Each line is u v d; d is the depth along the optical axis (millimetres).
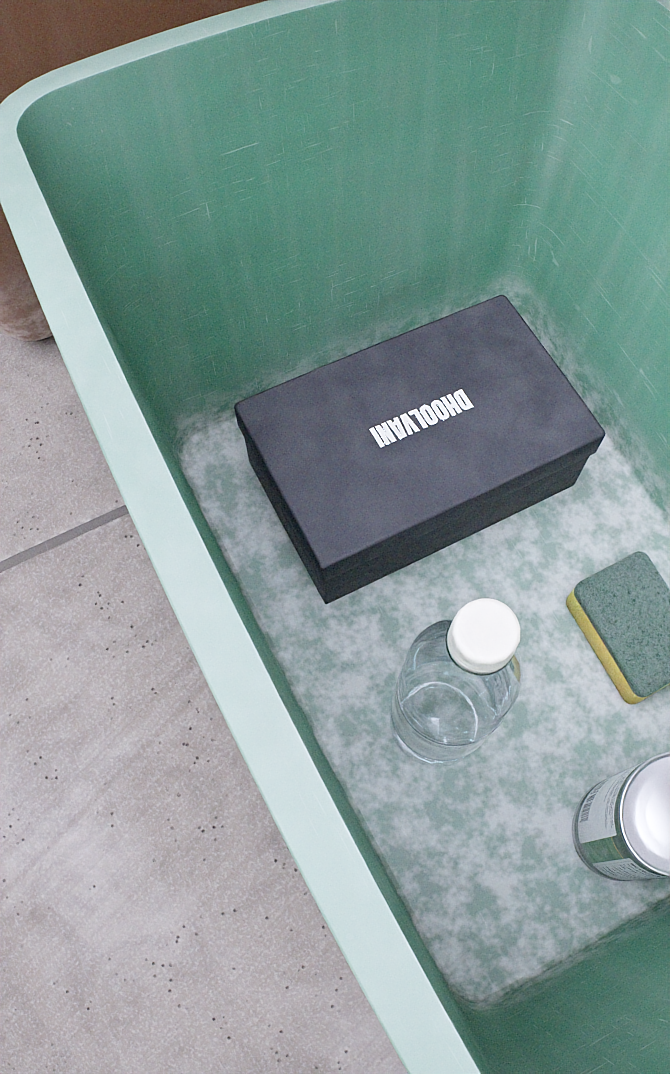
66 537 667
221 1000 535
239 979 541
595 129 539
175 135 449
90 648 631
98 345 326
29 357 732
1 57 448
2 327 682
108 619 640
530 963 540
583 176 575
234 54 420
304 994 537
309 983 540
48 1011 529
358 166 531
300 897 563
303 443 596
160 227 501
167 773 596
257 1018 531
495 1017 481
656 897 555
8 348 736
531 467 588
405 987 239
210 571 290
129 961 545
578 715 607
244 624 283
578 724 604
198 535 295
